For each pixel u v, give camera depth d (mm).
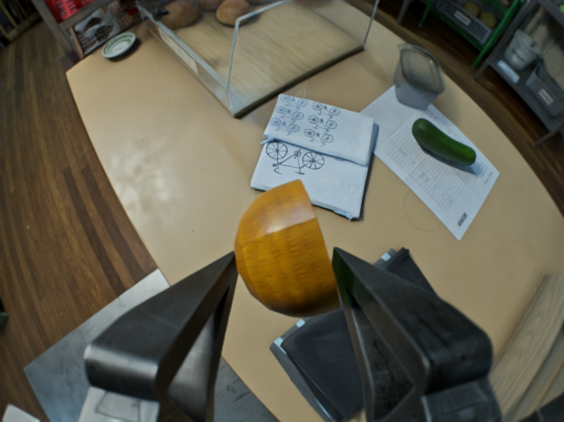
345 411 325
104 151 475
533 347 298
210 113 499
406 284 80
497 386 303
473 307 395
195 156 471
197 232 431
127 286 1106
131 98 515
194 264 415
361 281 86
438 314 62
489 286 405
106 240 1166
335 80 529
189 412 74
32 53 1682
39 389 358
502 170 479
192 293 80
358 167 456
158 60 550
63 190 1241
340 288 111
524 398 322
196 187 453
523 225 441
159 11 392
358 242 429
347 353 362
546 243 429
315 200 436
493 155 489
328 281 88
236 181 457
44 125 1384
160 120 495
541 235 435
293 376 363
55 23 458
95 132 490
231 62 369
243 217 104
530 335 327
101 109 508
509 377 295
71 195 1232
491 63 1326
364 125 475
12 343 960
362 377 85
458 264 418
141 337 57
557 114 1167
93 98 520
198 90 518
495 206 453
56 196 1230
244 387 395
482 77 1562
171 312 69
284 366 369
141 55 559
